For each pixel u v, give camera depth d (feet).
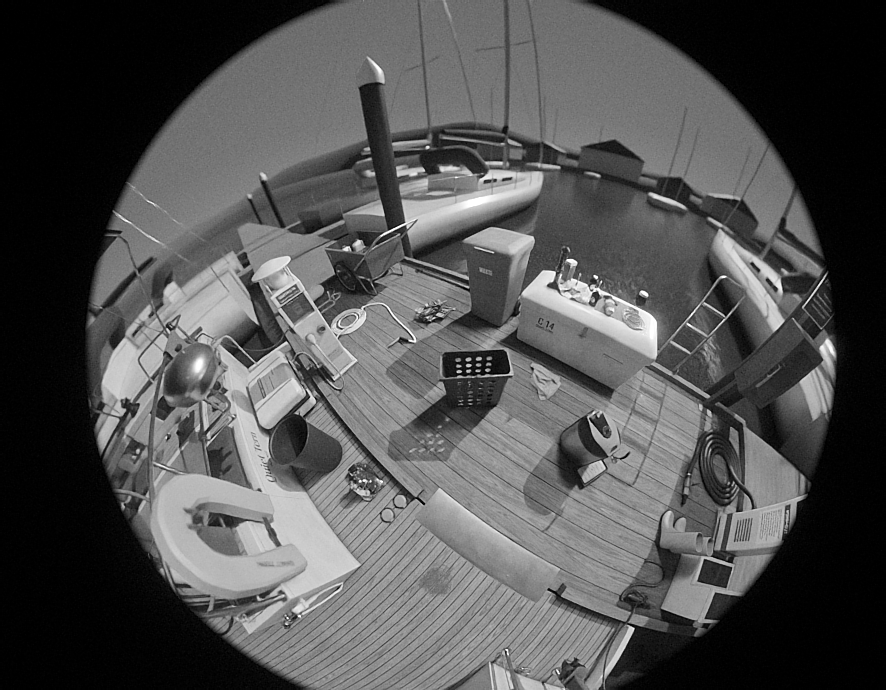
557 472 3.944
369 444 4.312
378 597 2.345
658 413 4.486
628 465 3.780
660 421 4.328
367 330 7.072
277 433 3.300
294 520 2.524
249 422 3.687
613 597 1.954
